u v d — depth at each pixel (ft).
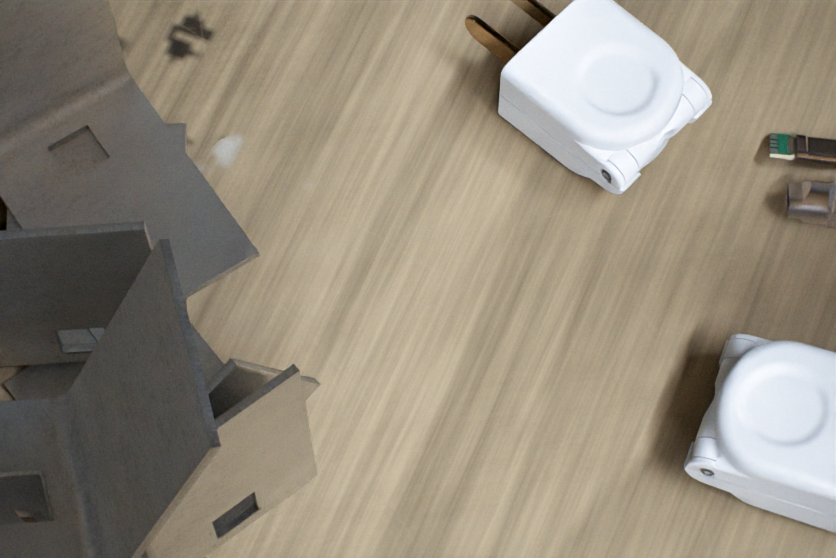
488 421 1.561
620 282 1.606
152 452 1.267
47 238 1.403
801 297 1.599
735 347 1.528
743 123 1.662
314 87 1.682
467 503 1.535
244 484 1.450
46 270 1.441
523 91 1.600
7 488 1.478
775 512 1.518
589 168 1.611
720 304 1.597
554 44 1.609
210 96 1.680
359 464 1.549
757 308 1.595
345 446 1.555
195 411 1.210
